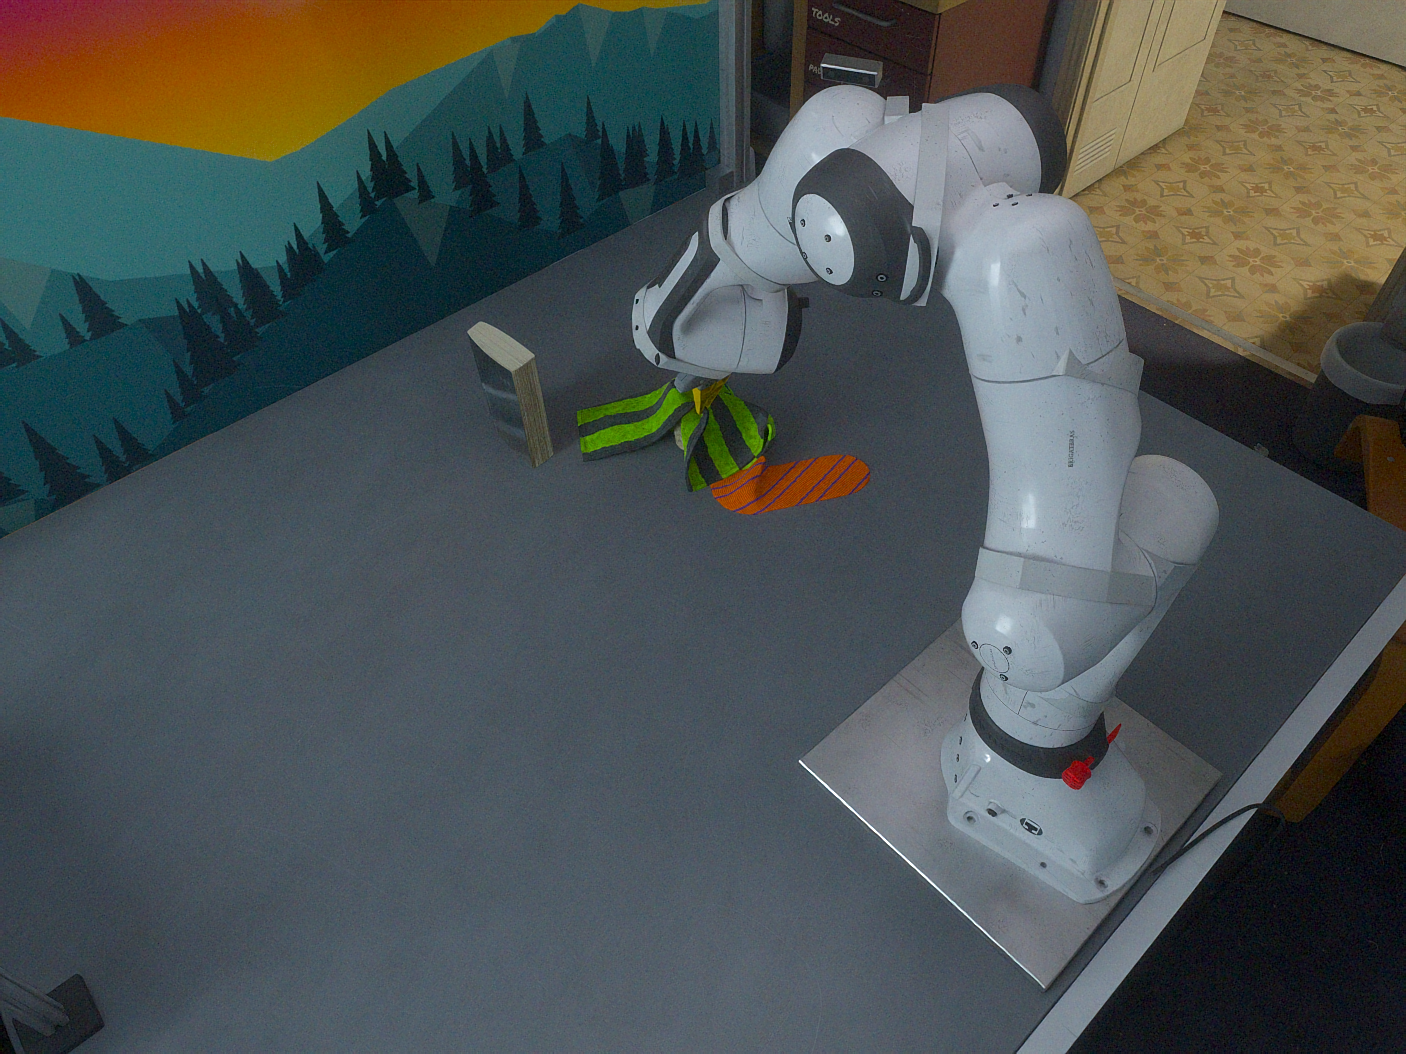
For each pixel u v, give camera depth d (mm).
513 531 1314
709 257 924
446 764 1091
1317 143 3572
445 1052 901
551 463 1397
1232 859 1852
